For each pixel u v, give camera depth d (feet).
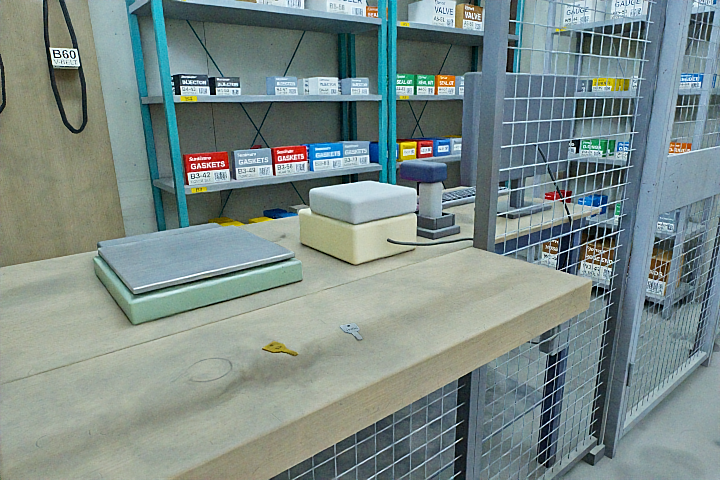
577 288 2.747
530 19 11.801
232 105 8.613
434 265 3.147
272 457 1.606
